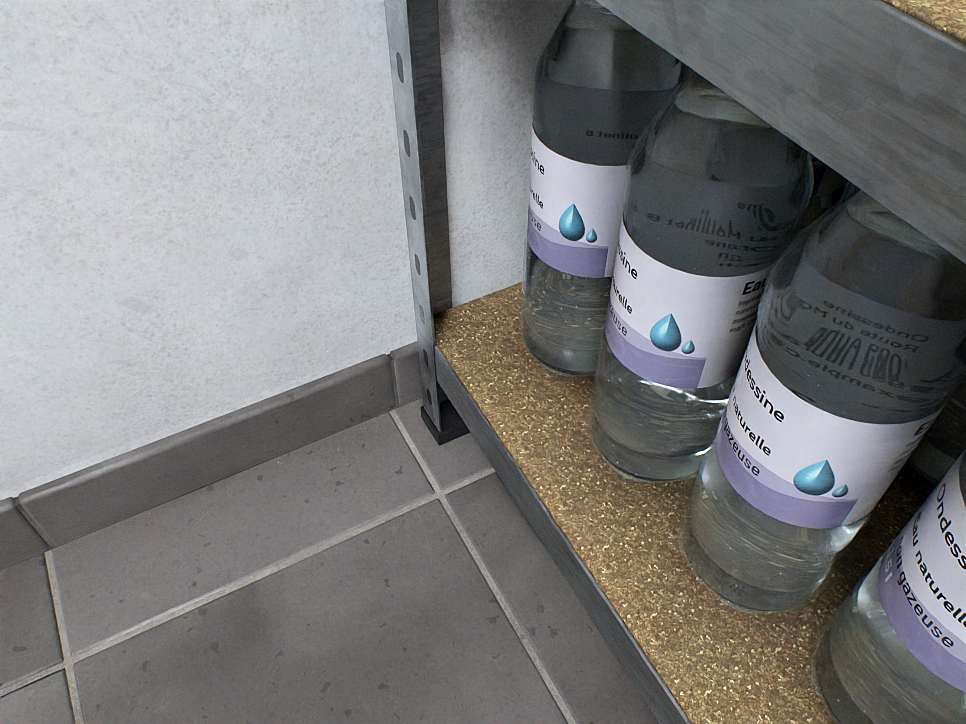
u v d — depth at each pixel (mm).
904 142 182
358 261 602
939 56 167
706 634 459
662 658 450
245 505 668
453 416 708
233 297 568
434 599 611
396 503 668
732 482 398
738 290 387
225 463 669
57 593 619
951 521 304
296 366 646
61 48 408
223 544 644
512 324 624
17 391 535
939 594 316
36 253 476
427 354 635
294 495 674
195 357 589
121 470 617
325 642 590
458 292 679
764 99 216
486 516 659
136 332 549
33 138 431
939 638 325
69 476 605
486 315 631
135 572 628
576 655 582
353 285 616
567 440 550
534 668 576
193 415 628
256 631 596
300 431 688
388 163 554
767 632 459
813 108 202
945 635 321
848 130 195
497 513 661
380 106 521
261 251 553
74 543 646
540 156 462
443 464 694
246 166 503
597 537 500
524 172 622
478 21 513
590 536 501
